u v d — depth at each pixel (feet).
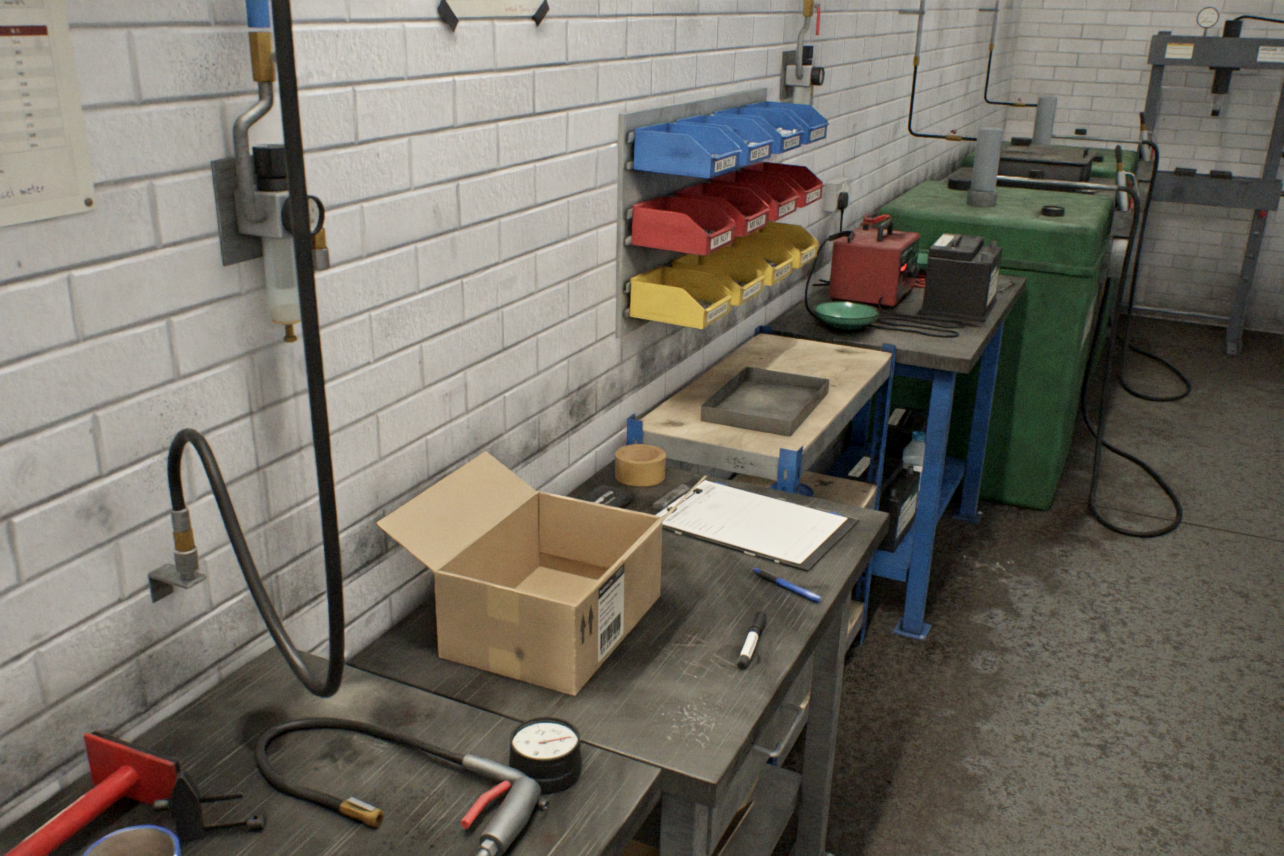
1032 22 20.397
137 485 4.046
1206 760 8.809
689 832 4.822
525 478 6.662
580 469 7.313
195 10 3.903
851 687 9.642
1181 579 11.567
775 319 10.501
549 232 6.398
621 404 7.712
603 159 6.832
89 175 3.635
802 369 8.874
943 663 10.018
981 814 8.174
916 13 12.500
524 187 6.068
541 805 3.737
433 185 5.326
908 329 9.928
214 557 4.459
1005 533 12.481
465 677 5.104
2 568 3.611
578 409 7.131
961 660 10.069
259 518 4.653
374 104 4.841
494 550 5.565
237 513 4.532
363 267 4.969
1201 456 14.718
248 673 4.530
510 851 3.625
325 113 4.578
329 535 3.137
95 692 4.041
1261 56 17.985
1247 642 10.450
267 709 4.308
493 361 6.099
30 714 3.807
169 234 3.975
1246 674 9.951
